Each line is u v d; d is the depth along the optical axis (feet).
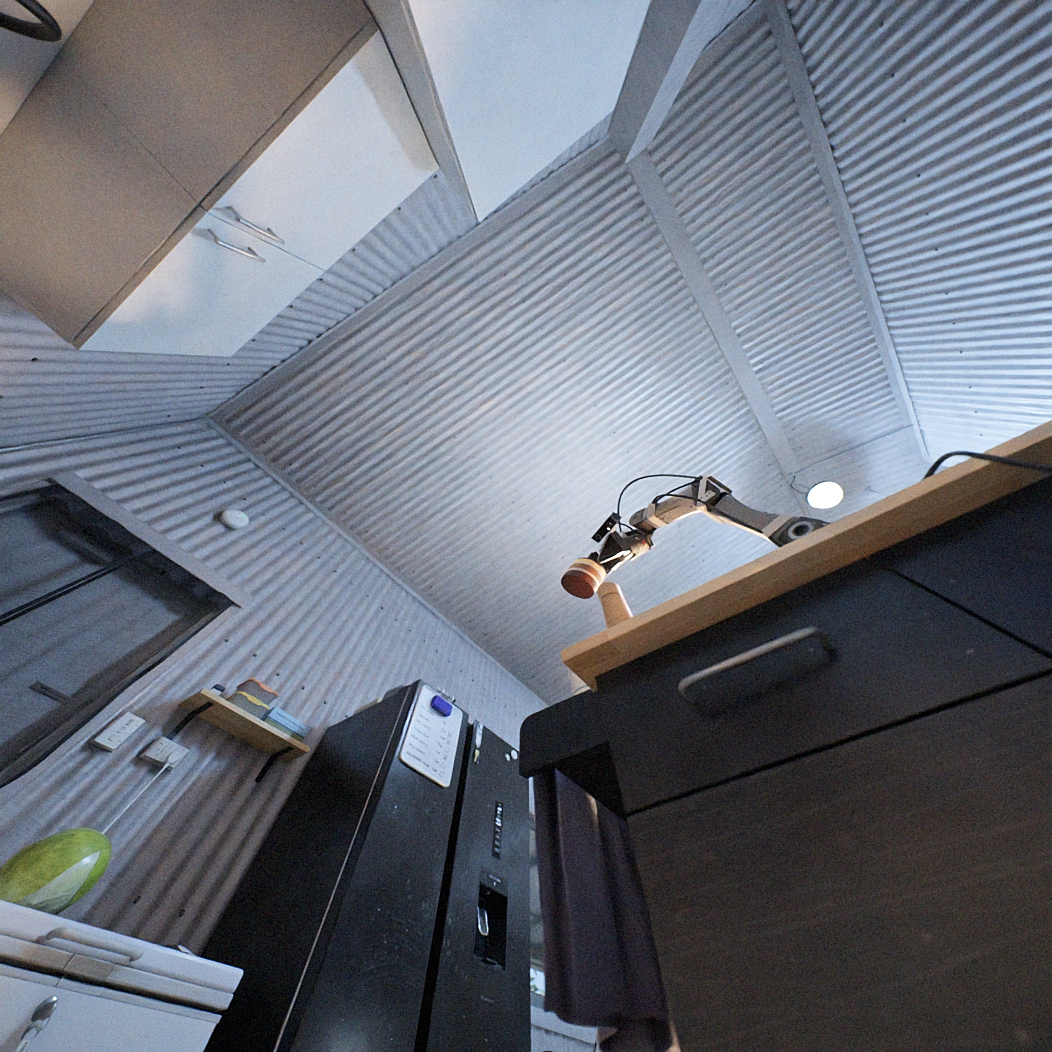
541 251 8.507
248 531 7.341
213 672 5.390
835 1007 0.694
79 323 2.816
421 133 3.103
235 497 7.583
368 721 5.554
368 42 2.198
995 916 0.678
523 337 9.016
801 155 7.867
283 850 4.304
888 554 1.357
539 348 9.176
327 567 8.407
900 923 0.727
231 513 7.062
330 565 8.535
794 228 8.515
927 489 1.306
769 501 11.880
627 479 10.665
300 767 5.554
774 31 7.012
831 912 0.784
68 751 3.905
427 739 5.084
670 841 1.035
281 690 5.993
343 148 2.756
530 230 8.338
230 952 3.558
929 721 0.937
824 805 0.920
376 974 3.189
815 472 11.627
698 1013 0.775
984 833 0.756
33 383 4.330
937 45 5.509
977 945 0.665
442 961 3.648
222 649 5.680
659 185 8.413
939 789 0.837
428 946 3.629
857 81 6.583
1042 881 0.680
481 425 9.461
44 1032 2.158
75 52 2.189
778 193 8.270
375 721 5.444
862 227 8.102
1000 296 6.782
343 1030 2.836
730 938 0.833
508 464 9.860
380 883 3.623
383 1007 3.098
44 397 4.705
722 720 1.215
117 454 6.198
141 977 2.501
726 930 0.845
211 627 5.711
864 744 0.971
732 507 2.439
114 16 2.129
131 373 5.331
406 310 8.373
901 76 6.069
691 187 8.436
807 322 9.493
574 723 1.641
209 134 2.356
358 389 8.633
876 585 1.290
